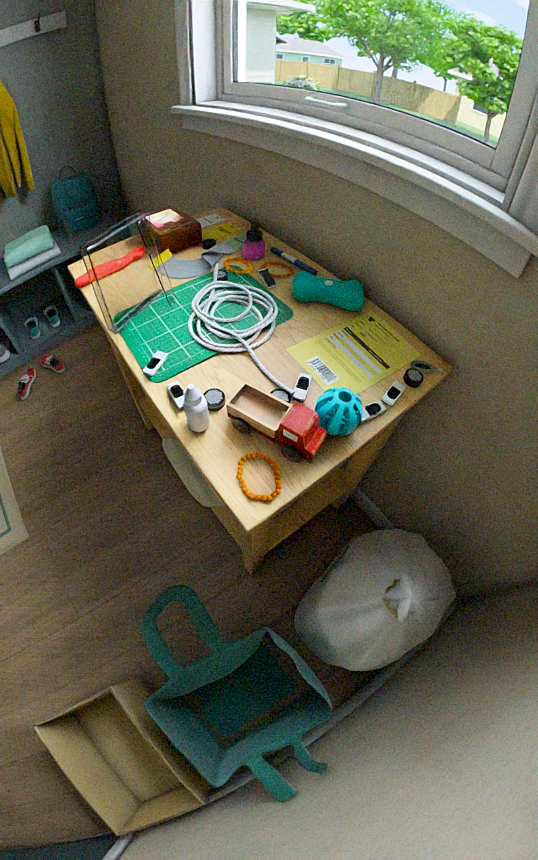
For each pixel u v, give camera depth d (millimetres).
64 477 1255
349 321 650
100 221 1498
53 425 1383
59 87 937
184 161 966
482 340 528
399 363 596
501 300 458
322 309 669
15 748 651
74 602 1001
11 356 1519
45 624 945
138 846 399
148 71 779
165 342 609
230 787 641
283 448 474
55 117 1047
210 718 821
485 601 791
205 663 691
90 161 1338
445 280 531
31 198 1282
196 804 495
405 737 477
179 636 969
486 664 513
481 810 171
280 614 1019
